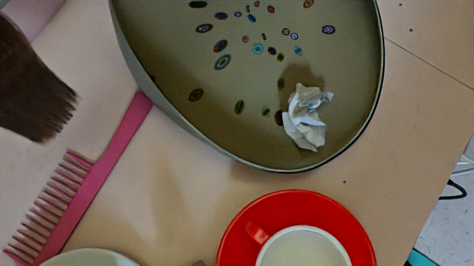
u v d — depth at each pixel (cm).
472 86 47.7
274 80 46.6
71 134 45.3
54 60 47.2
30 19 45.2
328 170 45.1
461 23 49.4
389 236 43.7
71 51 47.5
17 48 24.0
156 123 45.8
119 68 47.1
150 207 43.8
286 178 44.8
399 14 49.5
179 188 44.3
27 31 45.9
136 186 44.2
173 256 42.7
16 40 23.5
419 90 47.4
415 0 49.9
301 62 47.0
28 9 44.1
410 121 46.5
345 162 45.3
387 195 44.6
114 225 43.3
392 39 48.7
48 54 47.3
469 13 49.7
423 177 45.2
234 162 45.1
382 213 44.2
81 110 46.0
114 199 43.9
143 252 42.7
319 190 44.6
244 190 44.4
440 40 48.8
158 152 45.1
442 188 44.9
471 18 49.6
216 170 44.8
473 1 50.1
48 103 30.8
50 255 42.0
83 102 46.2
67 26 48.1
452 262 126.5
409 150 45.8
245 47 47.4
